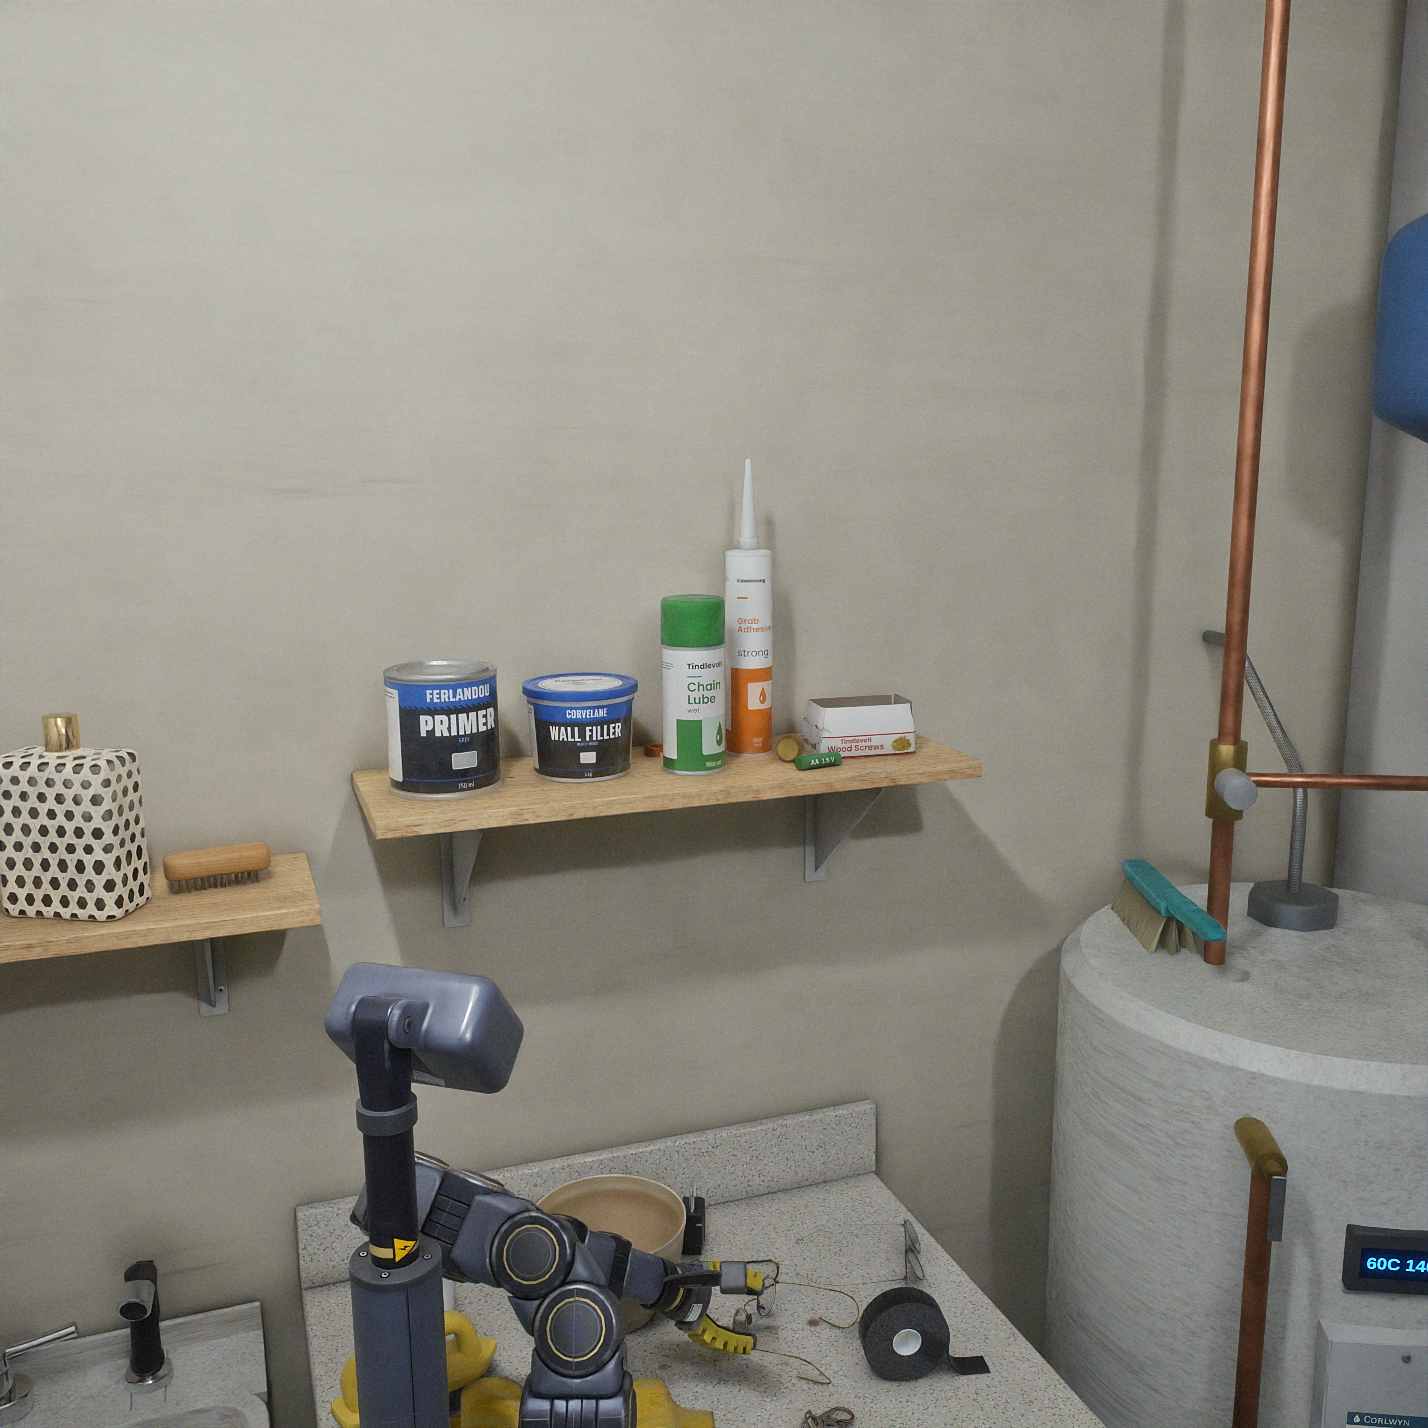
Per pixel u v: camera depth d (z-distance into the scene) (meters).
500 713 1.468
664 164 1.421
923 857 1.680
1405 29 1.699
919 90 1.500
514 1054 0.829
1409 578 1.755
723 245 1.458
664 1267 1.279
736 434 1.501
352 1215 1.040
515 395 1.412
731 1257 1.543
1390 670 1.794
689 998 1.606
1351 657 1.852
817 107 1.465
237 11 1.264
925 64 1.497
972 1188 1.798
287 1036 1.453
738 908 1.607
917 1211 1.774
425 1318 0.795
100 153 1.247
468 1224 0.948
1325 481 1.784
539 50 1.359
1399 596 1.772
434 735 1.295
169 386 1.301
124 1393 1.392
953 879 1.701
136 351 1.286
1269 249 1.330
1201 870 1.831
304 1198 1.492
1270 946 1.525
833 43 1.458
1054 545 1.663
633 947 1.570
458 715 1.297
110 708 1.335
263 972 1.432
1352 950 1.511
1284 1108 1.265
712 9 1.409
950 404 1.582
